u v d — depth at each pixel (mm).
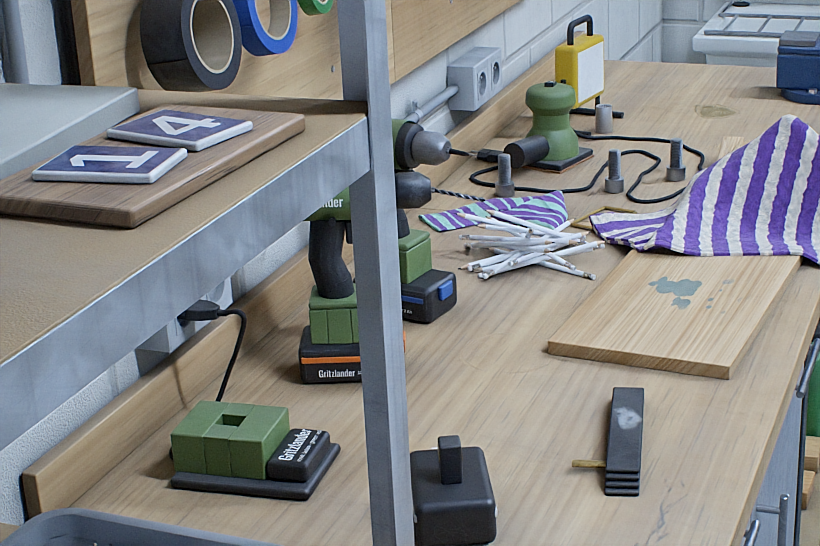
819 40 2818
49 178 865
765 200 2120
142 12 1481
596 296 1917
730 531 1413
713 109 2774
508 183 2353
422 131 1847
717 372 1717
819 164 2102
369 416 1148
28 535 1137
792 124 2109
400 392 1119
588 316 1859
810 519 2844
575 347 1784
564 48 2613
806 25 3747
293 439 1555
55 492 1487
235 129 932
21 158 909
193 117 959
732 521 1429
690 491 1486
